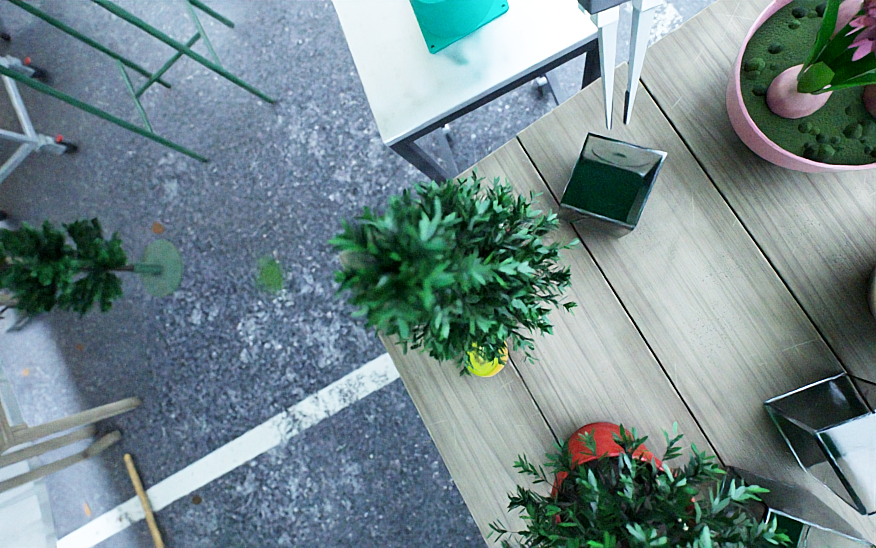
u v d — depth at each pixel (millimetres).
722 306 395
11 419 1631
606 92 317
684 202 405
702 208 401
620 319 423
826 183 371
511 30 515
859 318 363
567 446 293
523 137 454
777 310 382
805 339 375
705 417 399
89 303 1293
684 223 405
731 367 393
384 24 569
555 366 442
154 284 1611
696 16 403
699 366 401
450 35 530
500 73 519
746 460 389
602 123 429
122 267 1456
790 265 379
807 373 374
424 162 690
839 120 310
